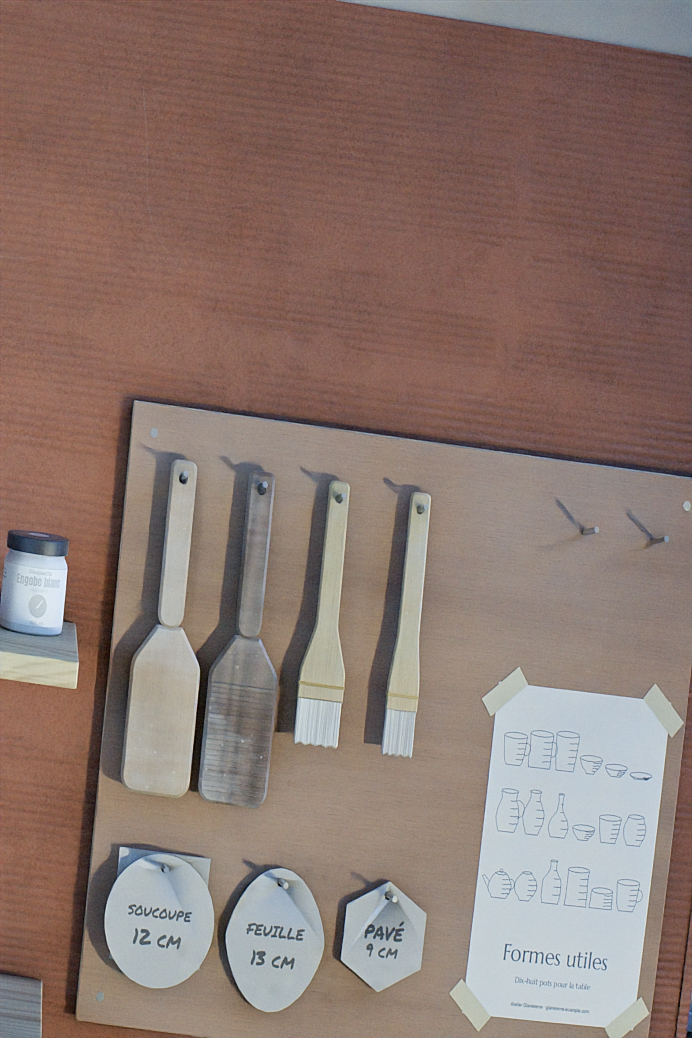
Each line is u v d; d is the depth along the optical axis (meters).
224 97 2.338
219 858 2.321
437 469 2.316
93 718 2.339
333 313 2.335
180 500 2.302
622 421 2.327
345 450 2.318
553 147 2.330
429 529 2.316
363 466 2.318
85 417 2.340
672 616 2.310
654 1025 2.325
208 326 2.338
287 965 2.308
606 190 2.328
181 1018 2.321
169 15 2.340
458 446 2.317
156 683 2.298
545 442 2.329
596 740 2.311
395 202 2.334
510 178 2.331
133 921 2.300
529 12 2.334
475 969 2.313
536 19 2.334
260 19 2.338
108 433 2.340
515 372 2.330
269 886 2.309
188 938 2.298
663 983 2.325
